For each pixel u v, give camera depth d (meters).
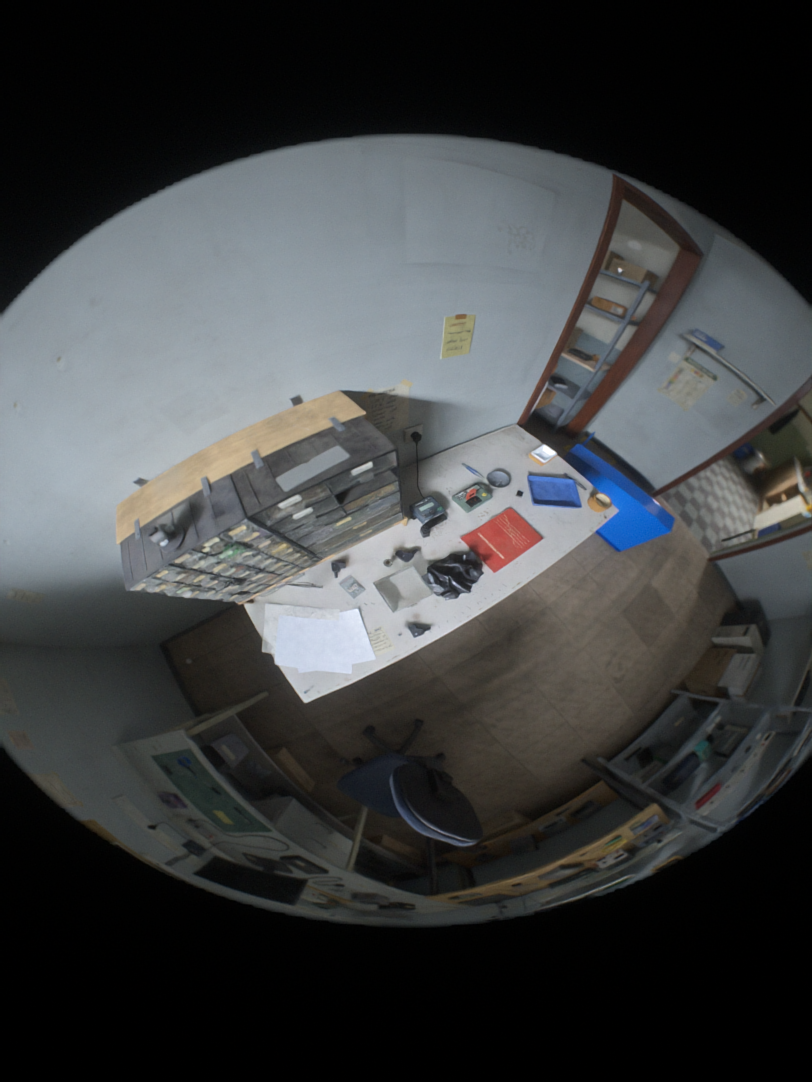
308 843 0.345
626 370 1.233
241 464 0.449
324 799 0.891
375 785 0.702
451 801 0.501
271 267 0.202
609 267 0.634
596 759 0.963
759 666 0.676
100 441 0.284
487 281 0.377
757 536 1.182
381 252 0.244
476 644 1.404
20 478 0.168
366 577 0.854
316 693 0.680
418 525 0.937
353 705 1.240
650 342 0.926
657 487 1.798
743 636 0.947
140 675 0.943
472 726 1.172
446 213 0.165
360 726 1.178
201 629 1.408
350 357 0.474
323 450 0.457
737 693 0.665
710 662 1.075
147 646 1.163
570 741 1.066
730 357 0.594
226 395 0.401
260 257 0.174
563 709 1.183
